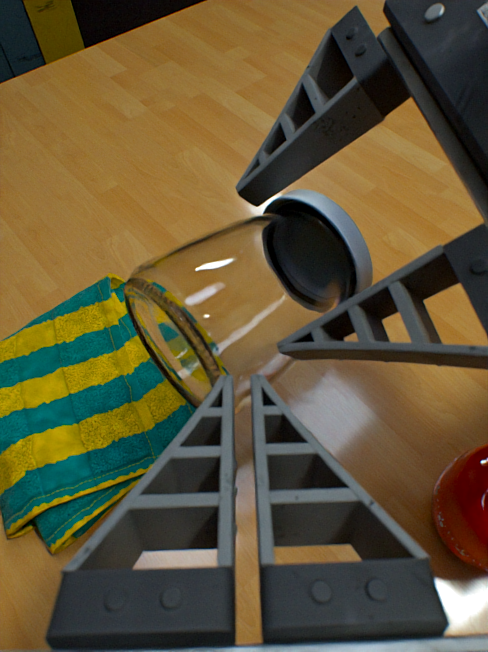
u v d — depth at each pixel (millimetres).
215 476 125
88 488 285
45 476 283
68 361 332
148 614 87
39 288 407
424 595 89
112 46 627
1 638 270
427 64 139
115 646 89
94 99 560
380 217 448
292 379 357
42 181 482
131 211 457
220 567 94
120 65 601
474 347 115
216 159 497
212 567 94
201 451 121
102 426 305
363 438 332
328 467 116
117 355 334
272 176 193
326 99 187
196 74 587
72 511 281
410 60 157
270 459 121
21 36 706
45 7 697
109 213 456
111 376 325
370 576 92
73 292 405
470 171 134
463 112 128
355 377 358
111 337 342
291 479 127
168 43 629
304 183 475
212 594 90
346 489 109
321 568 93
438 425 336
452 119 131
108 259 424
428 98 149
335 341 146
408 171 483
